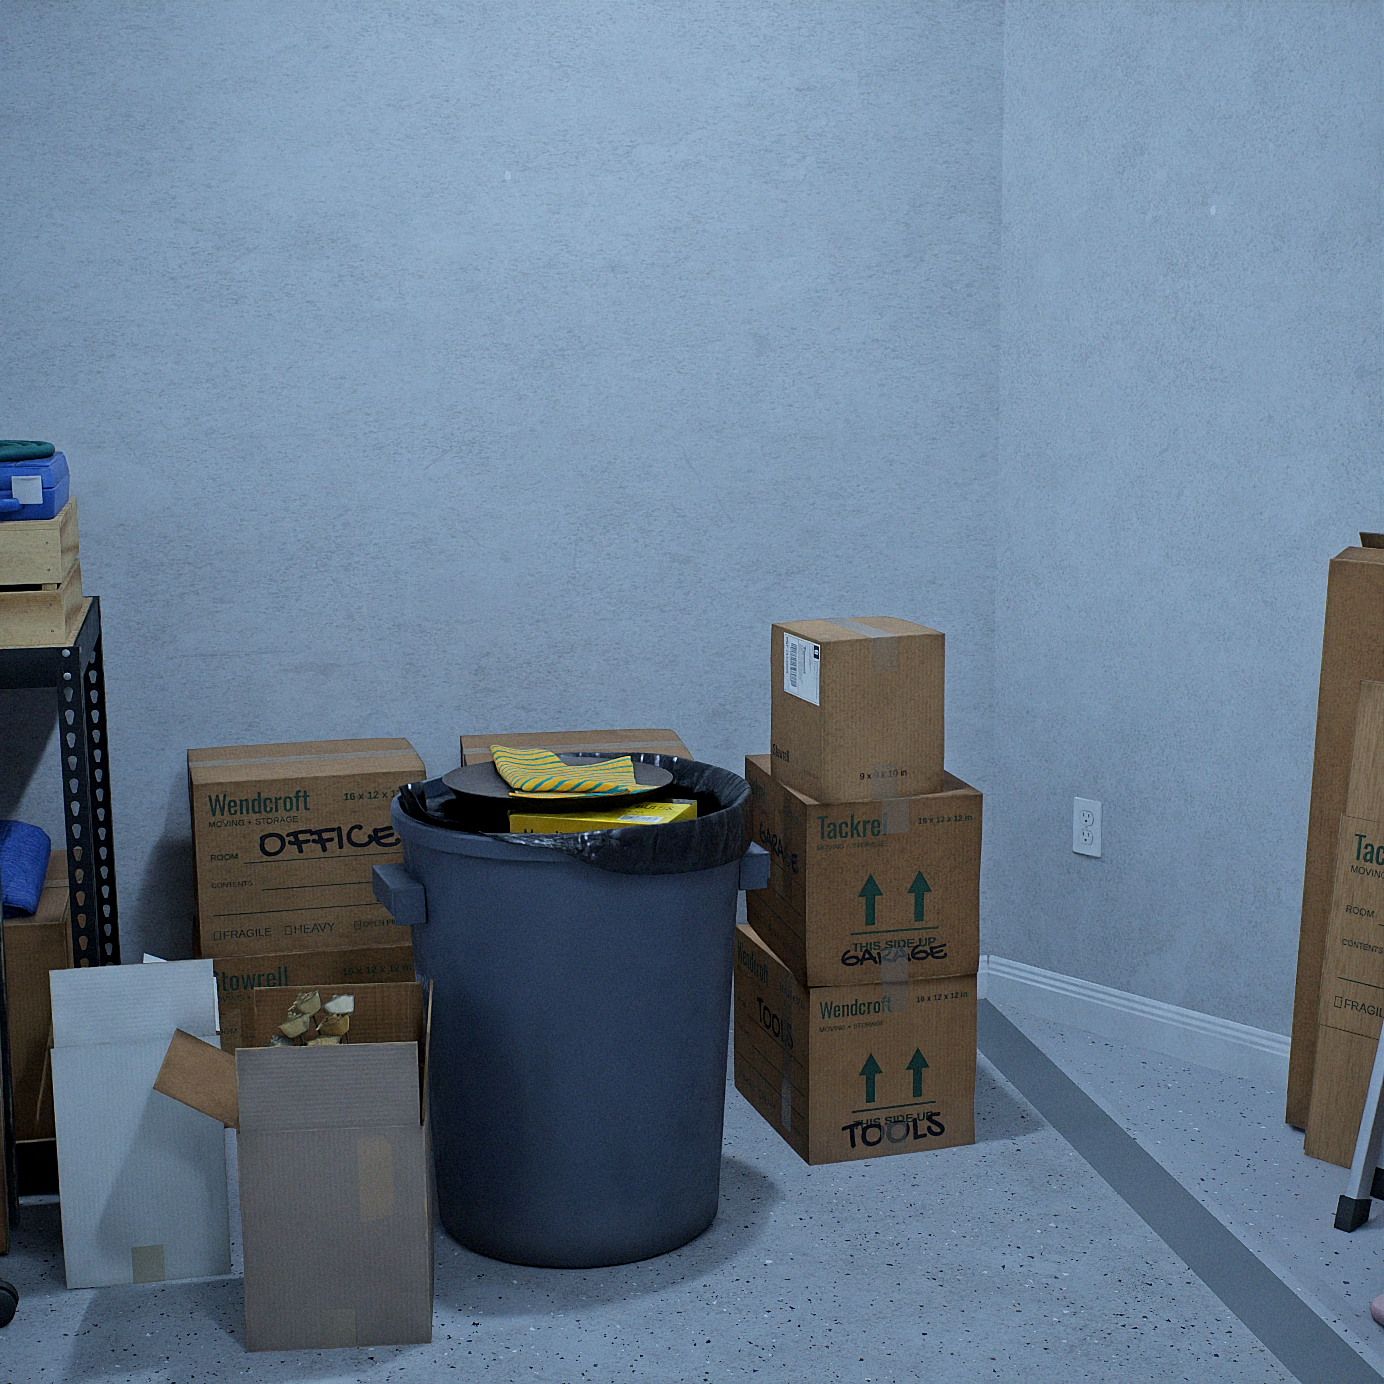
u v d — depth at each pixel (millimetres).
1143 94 4234
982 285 4537
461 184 4301
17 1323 3367
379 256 4294
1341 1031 3910
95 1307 3417
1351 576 3919
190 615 4345
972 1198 3791
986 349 4562
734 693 4587
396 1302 3276
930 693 3846
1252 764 4251
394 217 4287
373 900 4127
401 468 4374
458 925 3444
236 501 4324
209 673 4372
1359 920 3886
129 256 4205
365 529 4381
